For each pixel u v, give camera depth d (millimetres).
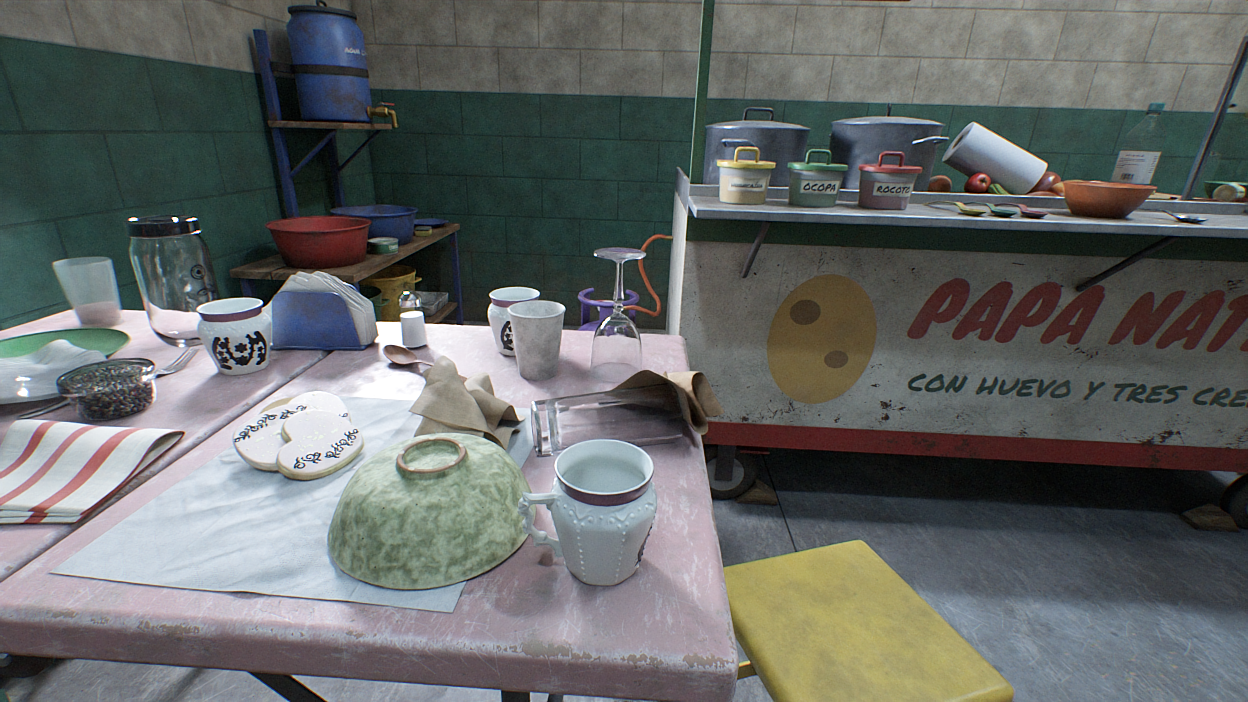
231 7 1924
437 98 2807
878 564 841
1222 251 1299
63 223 1403
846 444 1538
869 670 673
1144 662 1221
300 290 826
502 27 2675
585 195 2940
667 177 2884
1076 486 1843
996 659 1218
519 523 467
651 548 468
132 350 832
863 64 2647
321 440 570
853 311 1403
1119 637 1282
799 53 2645
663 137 2814
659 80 2721
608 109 2781
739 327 1435
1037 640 1268
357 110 2196
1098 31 2546
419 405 596
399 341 897
